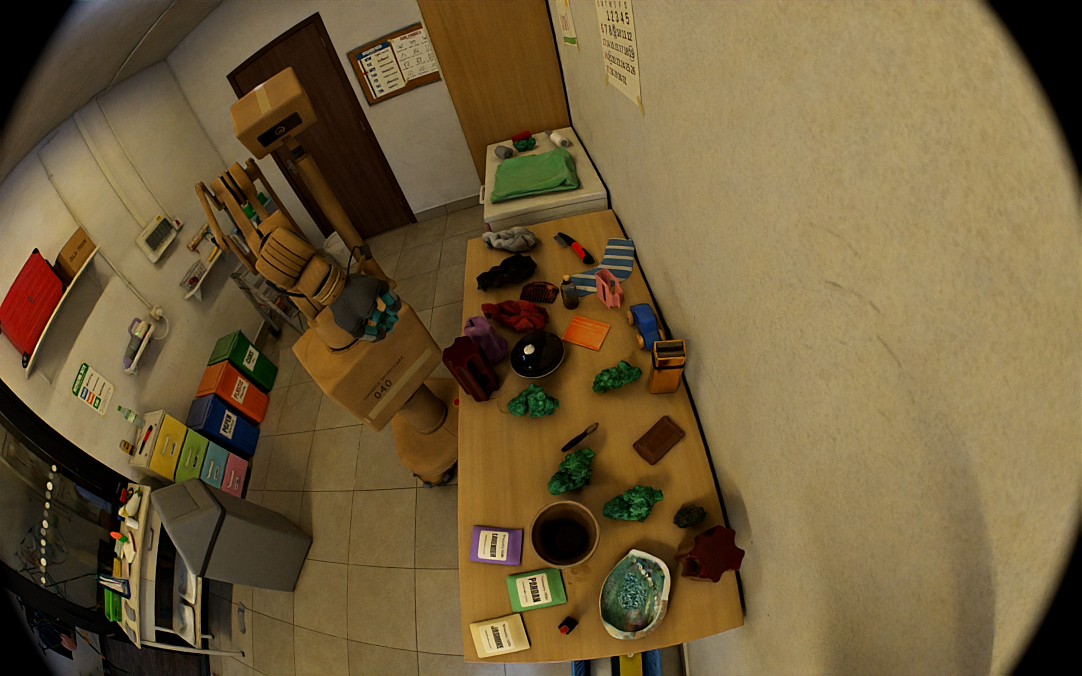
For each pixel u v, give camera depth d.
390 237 3.022
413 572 1.365
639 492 0.563
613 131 0.848
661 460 0.638
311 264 0.433
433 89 2.102
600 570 0.547
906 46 0.060
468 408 0.798
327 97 1.968
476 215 2.877
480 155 1.687
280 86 0.497
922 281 0.127
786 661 0.281
